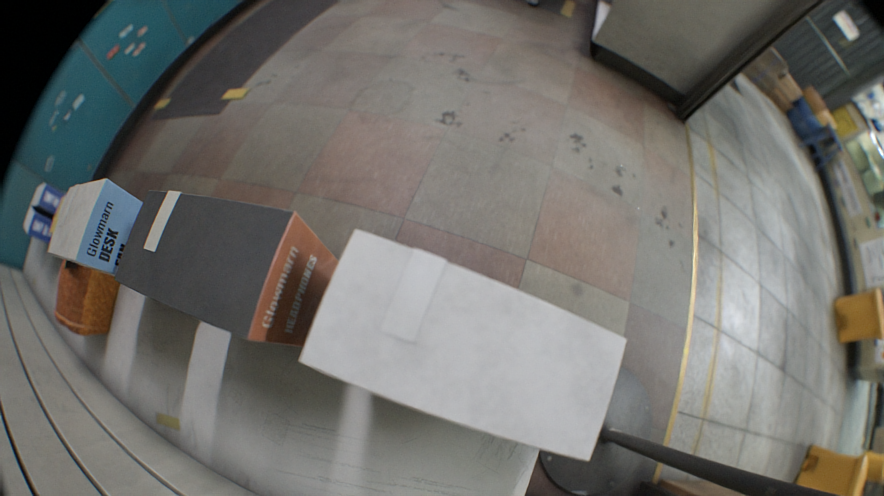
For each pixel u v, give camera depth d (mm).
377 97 640
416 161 645
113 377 224
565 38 803
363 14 656
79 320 153
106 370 219
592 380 154
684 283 762
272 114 579
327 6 629
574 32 822
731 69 512
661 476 700
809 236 1070
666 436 709
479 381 143
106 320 215
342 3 645
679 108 835
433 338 141
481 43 722
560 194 706
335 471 295
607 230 723
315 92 607
